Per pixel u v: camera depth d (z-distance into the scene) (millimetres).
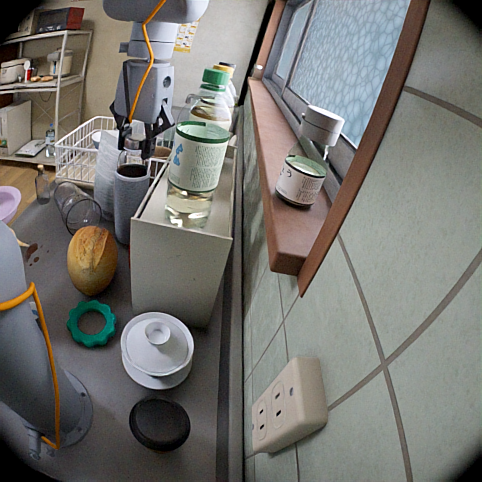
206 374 402
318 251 197
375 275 128
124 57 1856
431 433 64
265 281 329
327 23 477
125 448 272
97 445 259
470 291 69
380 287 122
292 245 226
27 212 542
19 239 474
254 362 300
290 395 148
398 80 119
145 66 347
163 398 257
